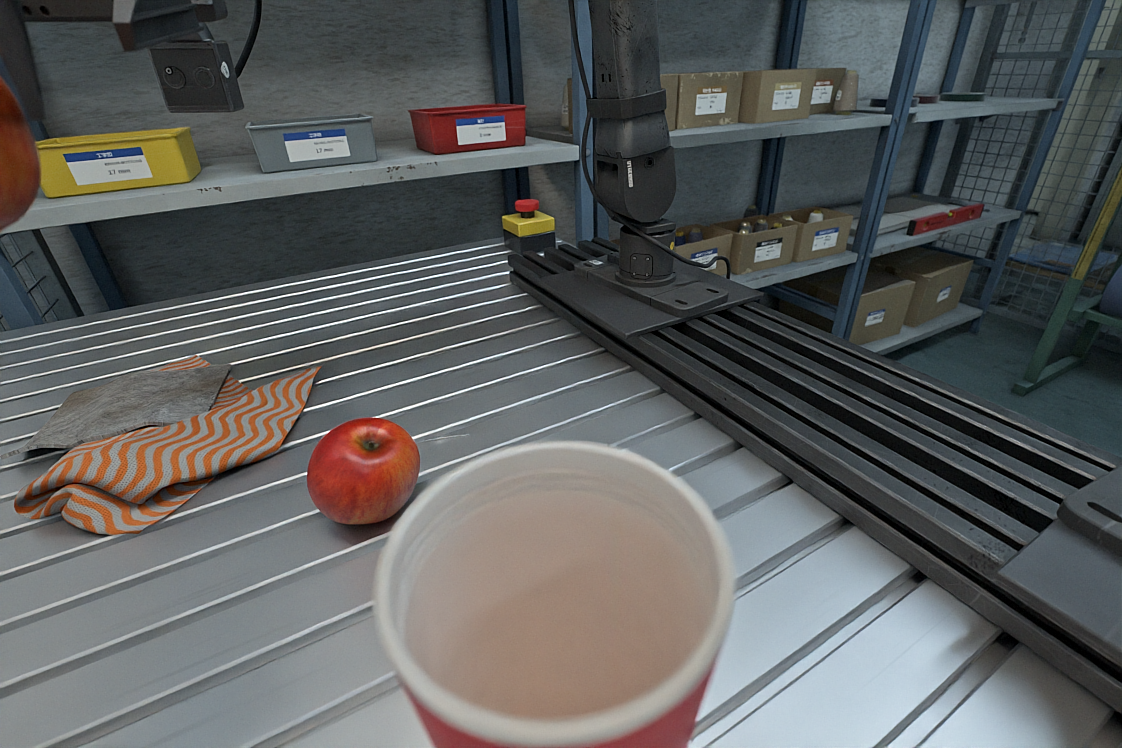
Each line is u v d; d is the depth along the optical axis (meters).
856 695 0.248
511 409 0.481
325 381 0.533
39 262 0.997
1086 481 0.317
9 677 0.269
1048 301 2.586
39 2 0.241
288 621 0.294
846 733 0.234
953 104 1.681
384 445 0.338
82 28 0.954
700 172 1.774
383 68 1.213
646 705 0.094
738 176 1.860
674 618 0.161
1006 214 1.986
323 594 0.309
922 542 0.306
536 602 0.193
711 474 0.389
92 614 0.301
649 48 0.454
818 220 1.654
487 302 0.698
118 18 0.197
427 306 0.692
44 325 0.688
